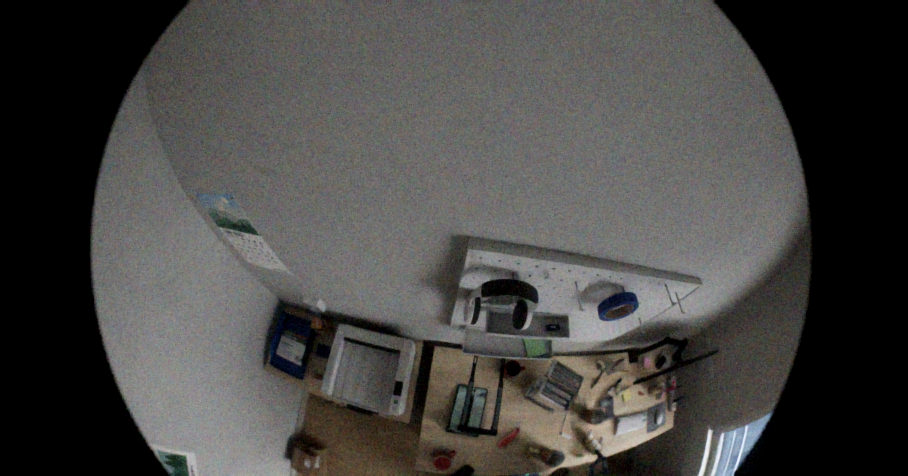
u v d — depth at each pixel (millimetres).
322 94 222
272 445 771
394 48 178
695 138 162
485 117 241
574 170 276
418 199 365
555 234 385
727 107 86
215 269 616
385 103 237
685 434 576
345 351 907
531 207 345
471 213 375
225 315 669
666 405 790
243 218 471
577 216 342
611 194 291
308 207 410
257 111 228
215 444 317
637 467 829
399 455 1192
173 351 303
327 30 148
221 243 647
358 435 1246
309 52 169
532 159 277
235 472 323
